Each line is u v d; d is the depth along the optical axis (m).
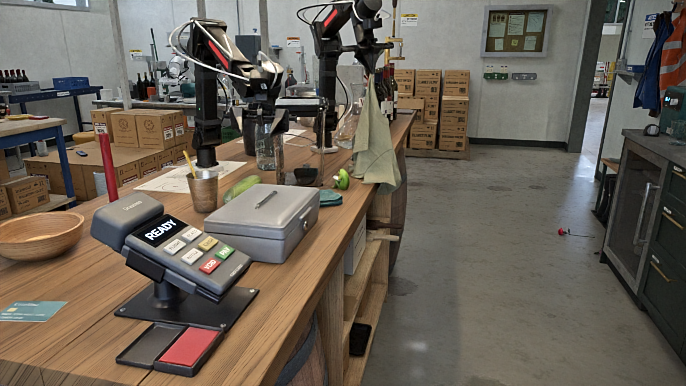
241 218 0.845
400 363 2.051
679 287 2.004
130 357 0.587
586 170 5.262
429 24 6.327
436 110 6.112
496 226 3.617
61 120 3.365
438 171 5.210
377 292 2.415
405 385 1.918
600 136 7.263
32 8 6.044
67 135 6.760
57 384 0.576
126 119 4.239
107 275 0.803
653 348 2.156
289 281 0.783
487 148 6.393
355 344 1.986
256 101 1.063
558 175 5.055
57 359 0.587
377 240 2.096
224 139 4.964
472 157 5.871
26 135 3.137
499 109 6.447
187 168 1.498
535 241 3.339
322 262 0.852
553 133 6.371
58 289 0.756
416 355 2.104
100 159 3.864
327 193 1.203
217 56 1.220
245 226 0.832
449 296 2.602
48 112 6.408
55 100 6.507
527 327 2.316
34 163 3.846
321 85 1.621
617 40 12.154
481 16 6.138
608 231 2.896
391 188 1.465
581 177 4.979
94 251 0.896
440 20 6.277
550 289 2.679
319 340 1.005
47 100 6.377
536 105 6.313
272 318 0.677
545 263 3.000
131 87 4.870
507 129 6.504
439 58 6.432
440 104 6.623
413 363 2.051
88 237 0.962
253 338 0.630
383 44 1.345
